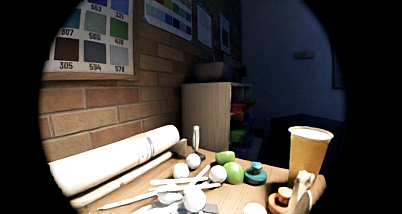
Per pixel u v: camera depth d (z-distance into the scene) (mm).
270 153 1325
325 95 1361
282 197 224
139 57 527
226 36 1318
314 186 278
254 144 941
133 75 489
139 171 357
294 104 1563
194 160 380
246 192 293
